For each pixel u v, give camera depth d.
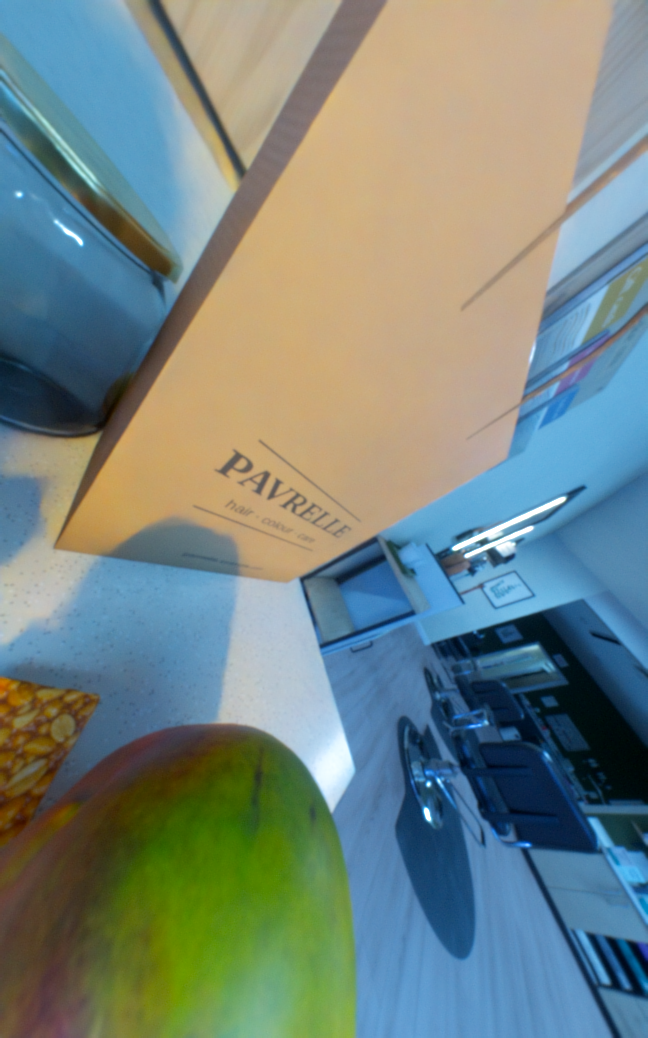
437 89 0.051
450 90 0.051
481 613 3.813
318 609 1.033
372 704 1.791
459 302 0.086
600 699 5.823
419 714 2.404
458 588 4.080
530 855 2.698
